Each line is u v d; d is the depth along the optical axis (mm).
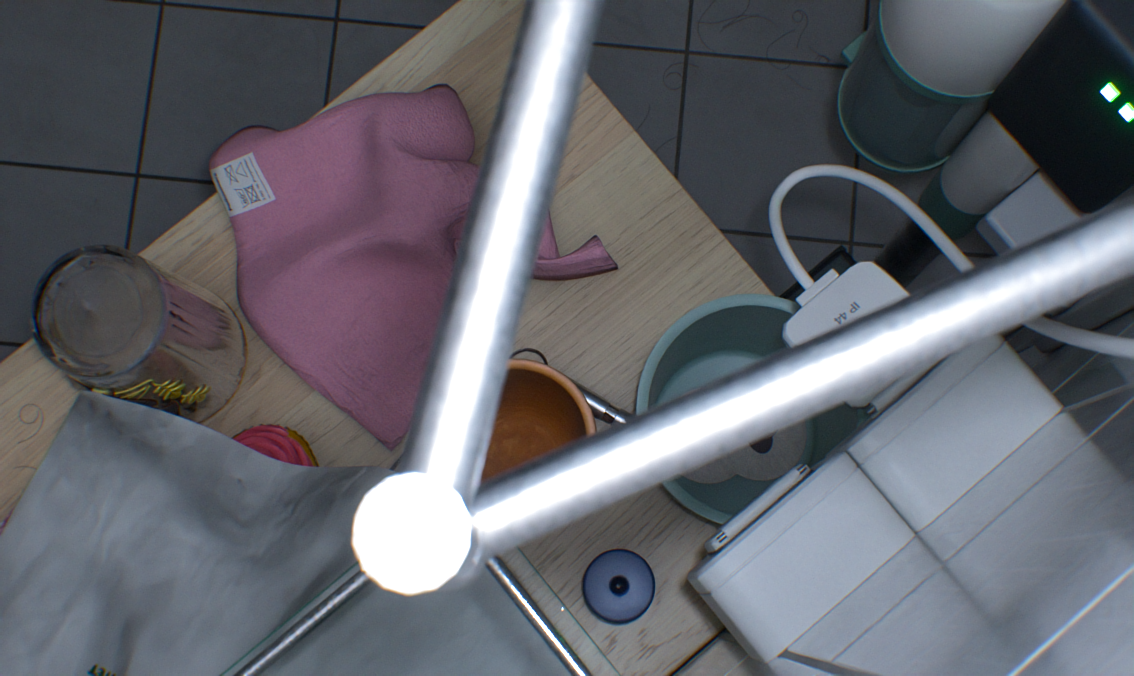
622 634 926
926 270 1776
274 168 950
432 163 902
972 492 635
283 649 542
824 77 1813
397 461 941
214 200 969
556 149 222
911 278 1200
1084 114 739
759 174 1794
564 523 240
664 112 1806
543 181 221
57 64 1818
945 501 648
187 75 1816
